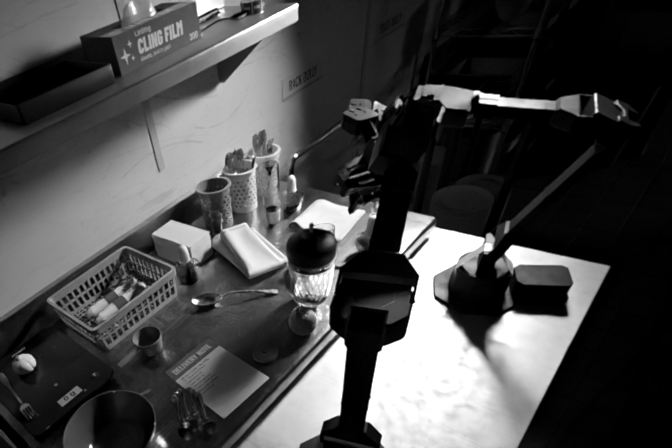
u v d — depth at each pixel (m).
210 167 1.487
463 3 2.282
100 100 0.849
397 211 0.587
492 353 0.996
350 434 0.719
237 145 1.535
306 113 1.737
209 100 1.357
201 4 1.190
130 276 1.335
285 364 1.000
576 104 0.787
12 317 1.150
